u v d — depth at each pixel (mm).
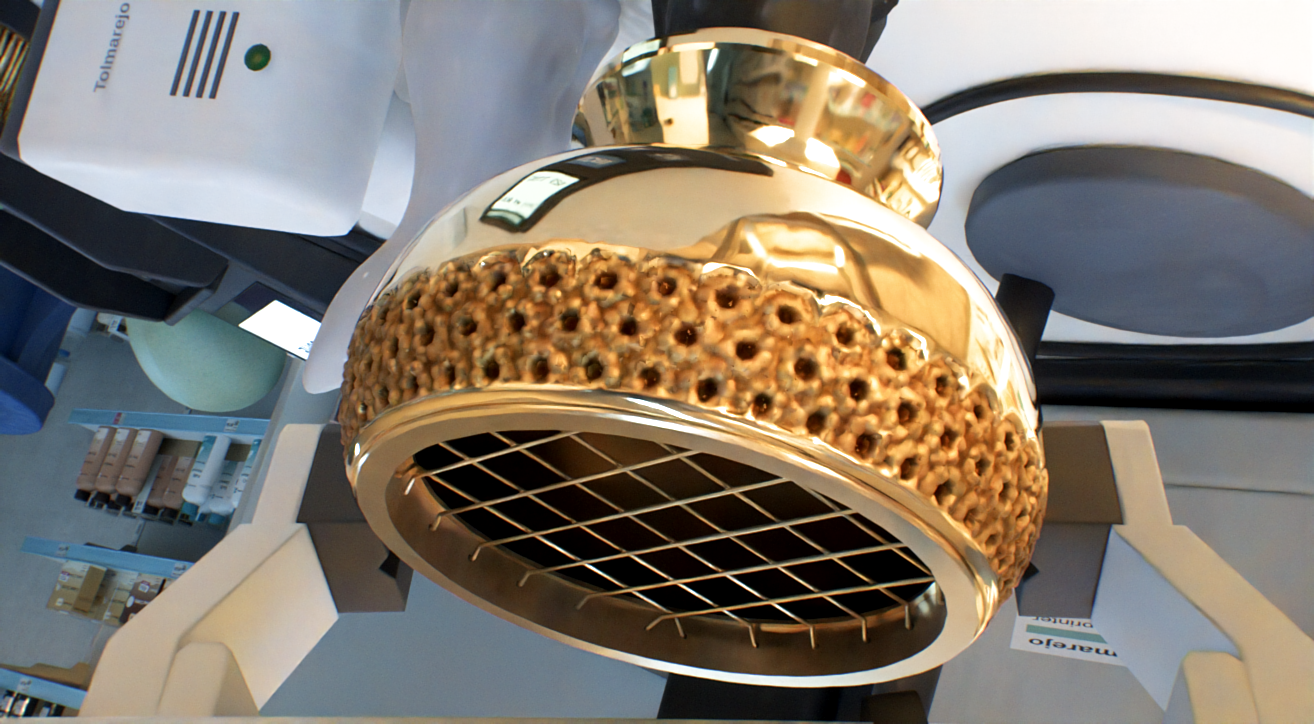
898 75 359
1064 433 177
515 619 184
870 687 683
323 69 366
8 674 3577
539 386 134
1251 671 152
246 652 174
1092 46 327
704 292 132
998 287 418
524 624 185
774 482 147
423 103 337
